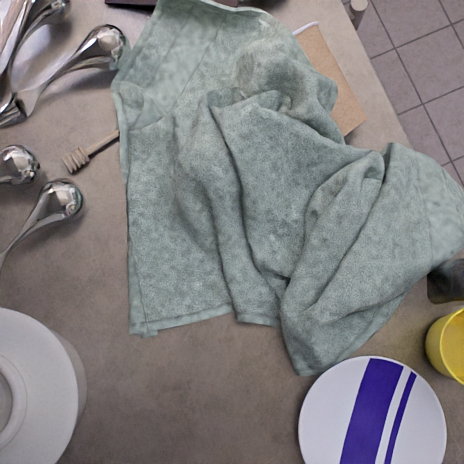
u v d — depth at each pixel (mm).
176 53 784
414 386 708
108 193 762
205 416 724
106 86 782
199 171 691
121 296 744
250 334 737
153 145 749
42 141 772
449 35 1639
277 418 723
